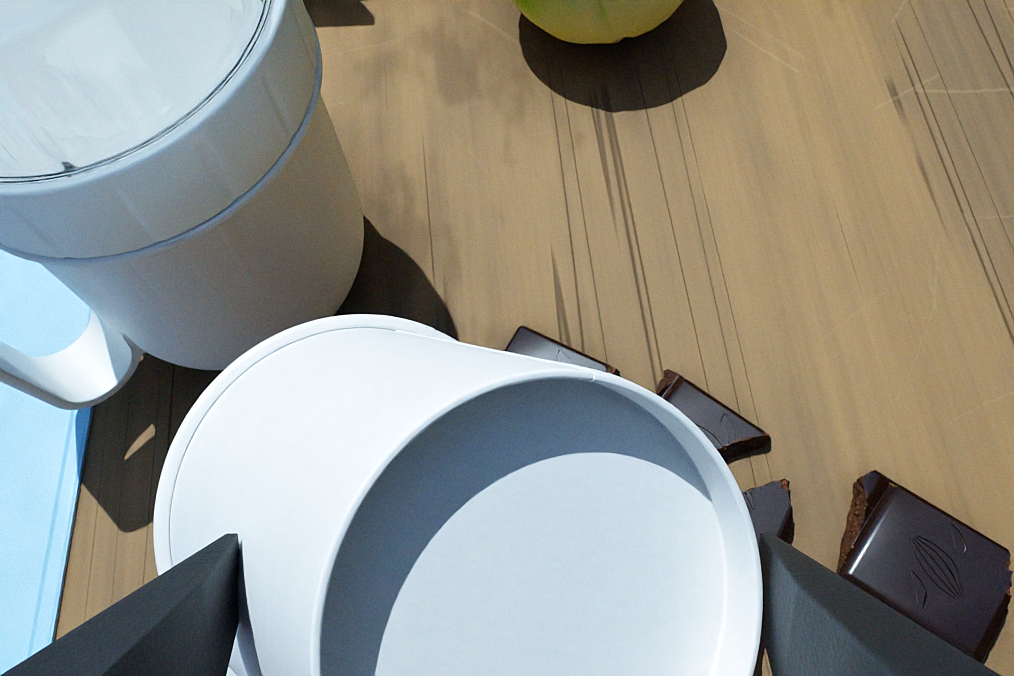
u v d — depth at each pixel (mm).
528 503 114
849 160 303
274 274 245
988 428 259
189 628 105
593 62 335
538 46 342
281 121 210
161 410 293
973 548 237
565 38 320
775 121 314
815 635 103
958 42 319
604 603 117
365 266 308
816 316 280
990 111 305
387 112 336
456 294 299
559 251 301
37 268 322
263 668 114
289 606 102
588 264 298
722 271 291
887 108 311
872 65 319
